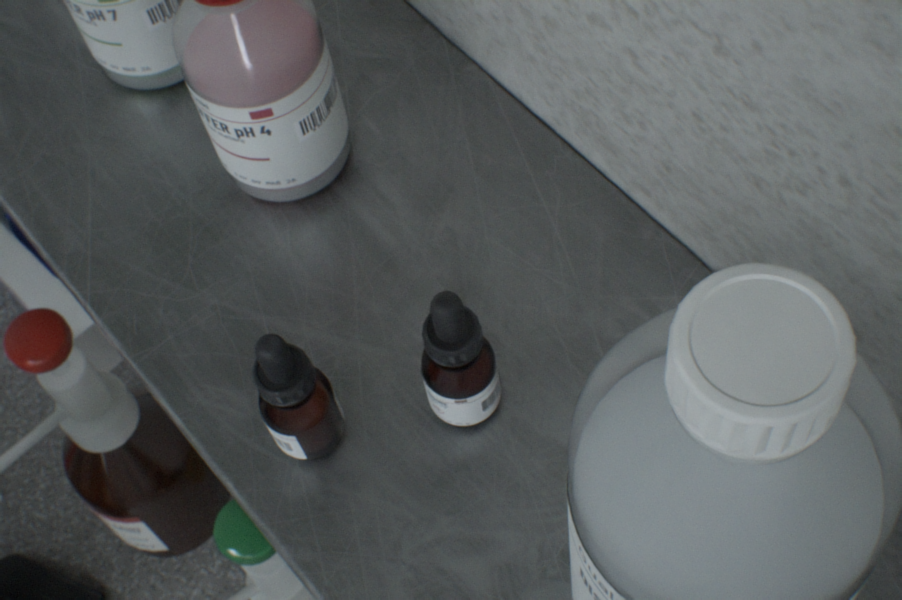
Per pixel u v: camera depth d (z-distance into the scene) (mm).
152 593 1050
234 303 579
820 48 402
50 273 1119
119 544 1073
